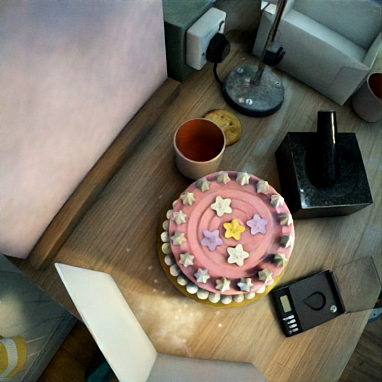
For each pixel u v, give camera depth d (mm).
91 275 349
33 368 1036
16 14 202
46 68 273
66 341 1212
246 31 631
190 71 572
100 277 386
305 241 480
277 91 548
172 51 499
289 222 352
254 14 653
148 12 365
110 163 482
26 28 221
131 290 451
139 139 520
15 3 195
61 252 466
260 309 444
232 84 550
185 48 489
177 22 436
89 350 1204
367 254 473
